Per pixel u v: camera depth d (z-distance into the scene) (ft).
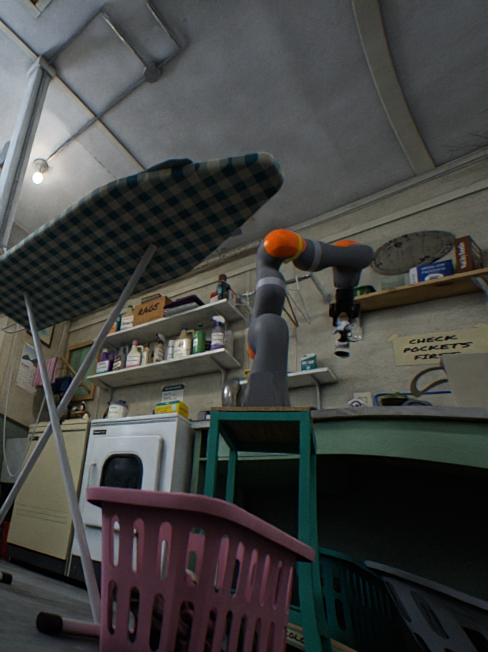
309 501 4.416
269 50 6.681
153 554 1.974
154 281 4.216
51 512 9.402
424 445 5.105
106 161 9.617
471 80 7.024
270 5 6.272
